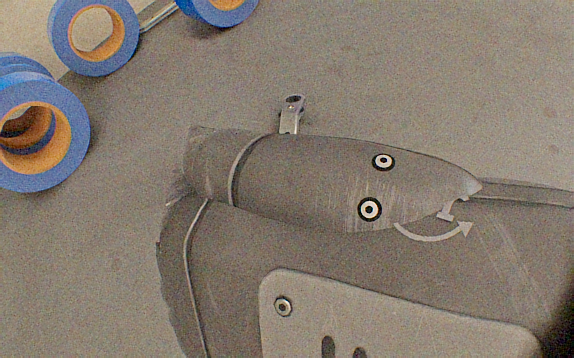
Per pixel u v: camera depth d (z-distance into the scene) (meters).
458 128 0.268
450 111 0.280
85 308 0.254
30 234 0.318
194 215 0.061
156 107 0.379
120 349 0.228
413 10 0.377
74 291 0.266
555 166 0.227
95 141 0.375
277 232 0.052
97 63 0.433
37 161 0.331
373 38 0.360
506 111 0.266
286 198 0.051
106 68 0.447
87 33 0.513
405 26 0.361
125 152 0.349
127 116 0.385
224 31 0.441
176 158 0.324
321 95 0.325
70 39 0.385
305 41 0.383
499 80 0.287
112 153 0.354
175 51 0.443
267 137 0.058
